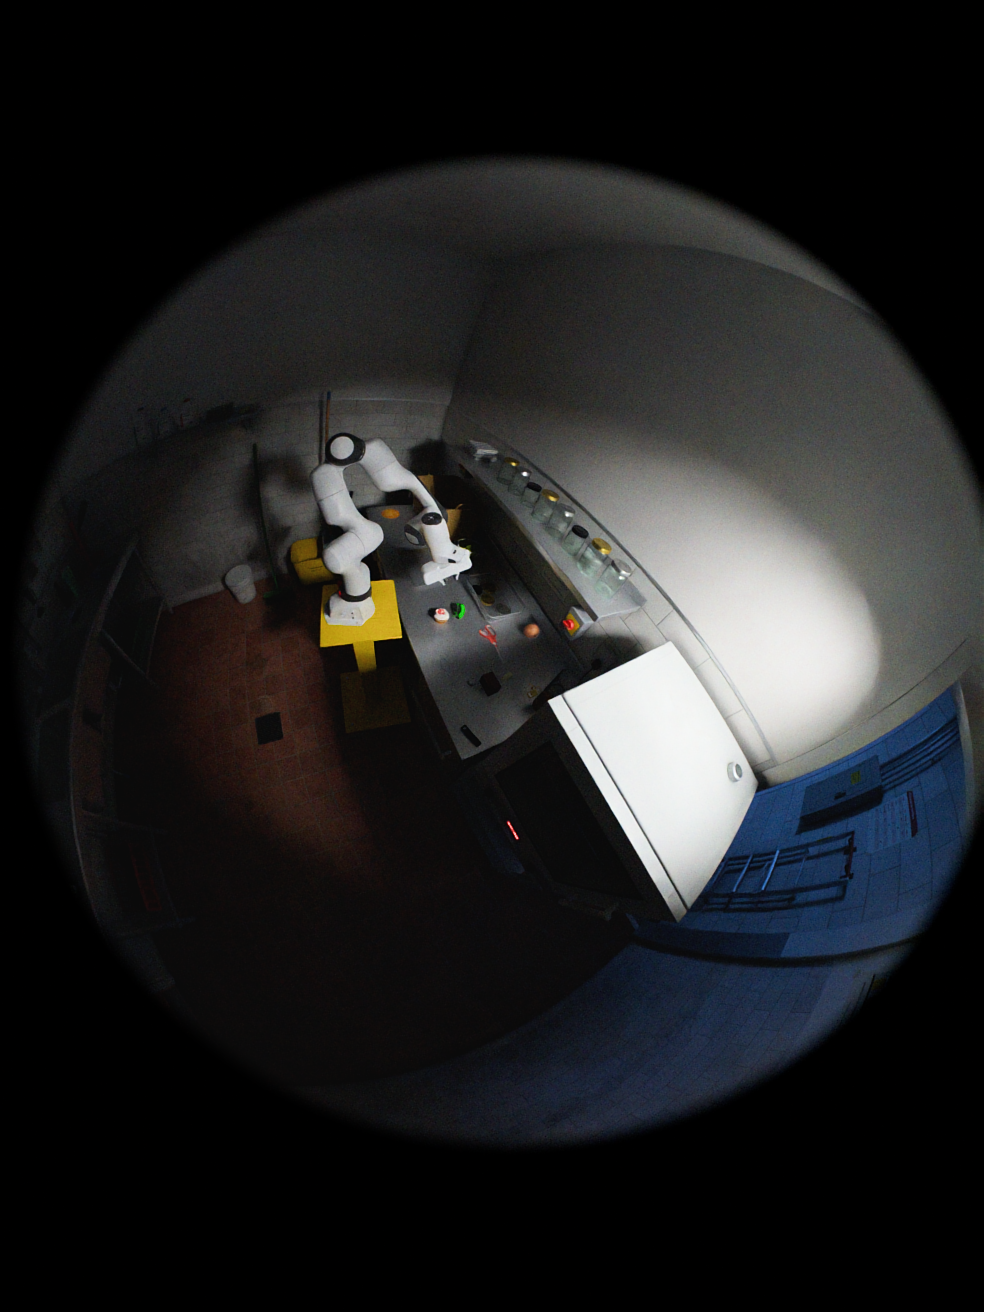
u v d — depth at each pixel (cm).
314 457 144.6
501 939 118.4
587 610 85.1
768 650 60.5
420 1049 51.6
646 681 69.3
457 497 169.7
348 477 173.7
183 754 101.8
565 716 55.4
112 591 56.3
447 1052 54.1
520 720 110.8
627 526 90.1
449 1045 58.8
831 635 43.6
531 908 135.4
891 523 21.4
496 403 123.2
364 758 158.0
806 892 66.2
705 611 75.3
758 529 54.5
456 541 161.4
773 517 49.8
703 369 45.2
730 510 59.5
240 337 42.8
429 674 108.5
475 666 117.8
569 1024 70.1
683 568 77.7
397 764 163.8
